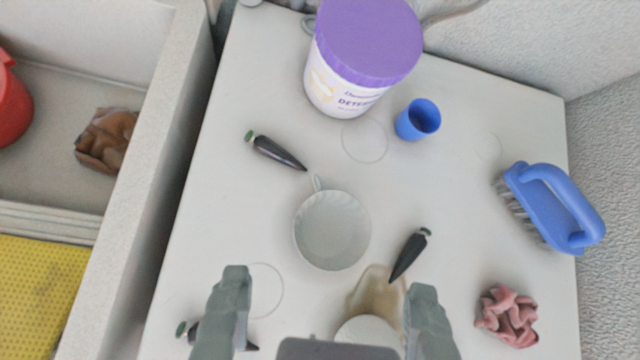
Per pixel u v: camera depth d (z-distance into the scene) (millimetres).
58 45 505
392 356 69
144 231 331
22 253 345
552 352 405
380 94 343
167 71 351
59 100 577
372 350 70
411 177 412
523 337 386
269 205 356
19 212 372
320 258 336
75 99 585
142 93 619
